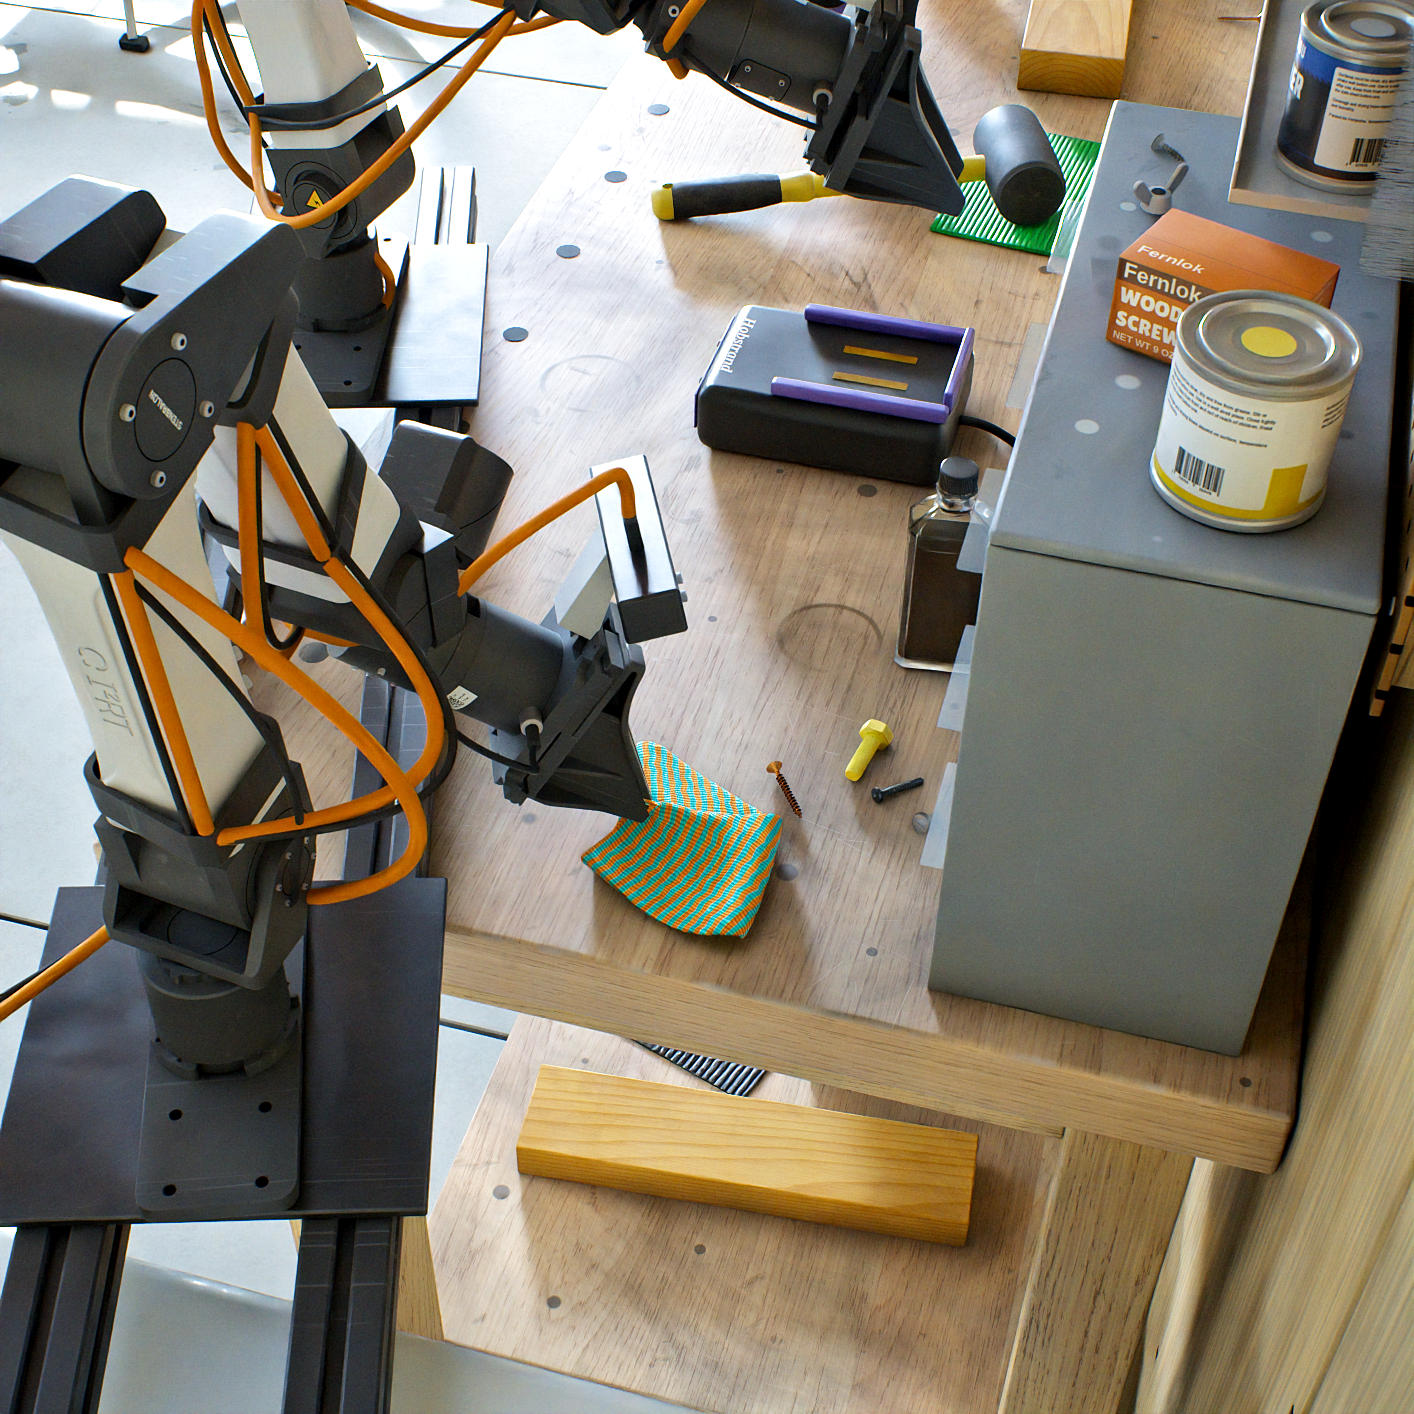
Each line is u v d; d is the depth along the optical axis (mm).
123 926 908
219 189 3404
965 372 1382
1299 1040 1034
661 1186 1708
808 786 1158
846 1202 1676
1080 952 1004
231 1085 935
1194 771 905
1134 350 943
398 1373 937
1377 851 922
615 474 956
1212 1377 1141
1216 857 936
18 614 2619
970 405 1430
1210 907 959
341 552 854
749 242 1584
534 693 1022
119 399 665
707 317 1506
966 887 995
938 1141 1720
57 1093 942
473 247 1484
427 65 3739
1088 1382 1273
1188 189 1055
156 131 3546
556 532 1321
